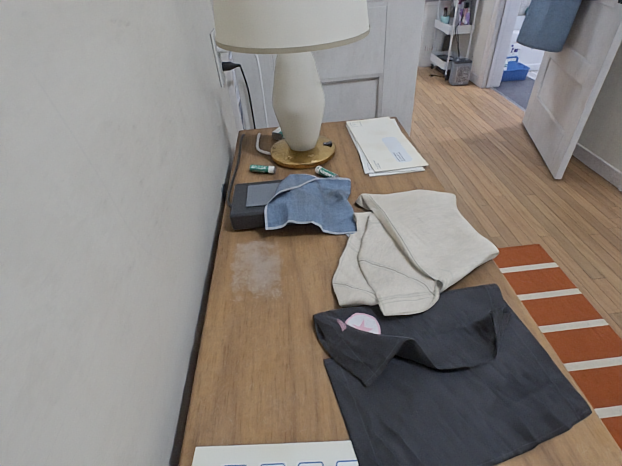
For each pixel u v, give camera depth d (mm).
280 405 350
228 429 335
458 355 372
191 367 450
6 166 194
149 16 427
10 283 189
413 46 940
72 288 238
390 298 416
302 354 393
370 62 949
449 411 331
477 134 2536
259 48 511
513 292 441
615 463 295
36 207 213
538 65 3527
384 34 911
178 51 530
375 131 804
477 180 2079
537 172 2109
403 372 362
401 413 330
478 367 364
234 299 459
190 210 513
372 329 407
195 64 621
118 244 304
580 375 1151
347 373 370
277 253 521
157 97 428
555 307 1361
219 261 515
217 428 337
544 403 332
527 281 1468
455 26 3173
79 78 271
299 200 556
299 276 483
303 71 617
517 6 2857
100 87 300
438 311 416
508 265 1543
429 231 512
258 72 920
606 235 1658
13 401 183
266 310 442
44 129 227
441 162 2260
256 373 378
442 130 2615
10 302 188
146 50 407
